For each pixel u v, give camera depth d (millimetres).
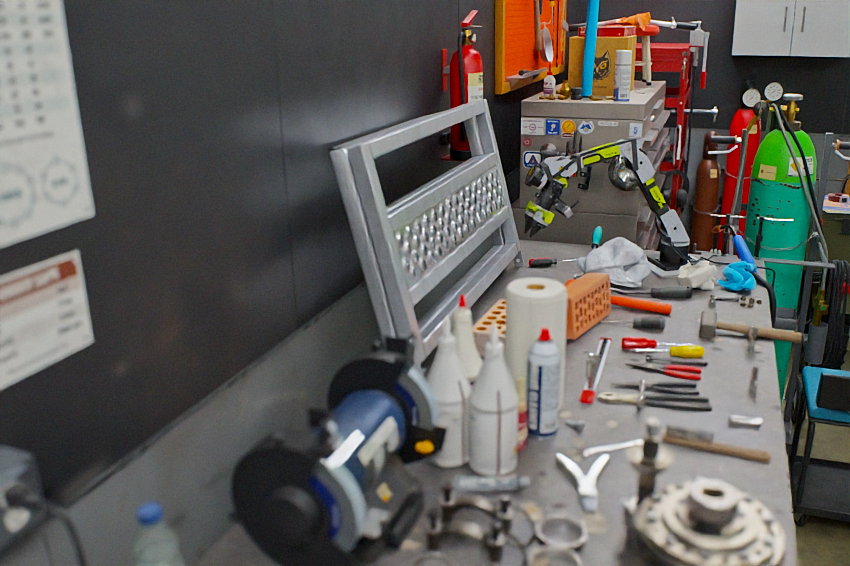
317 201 1850
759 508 1116
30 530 1116
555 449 1526
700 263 2402
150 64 1262
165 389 1385
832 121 4481
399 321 1755
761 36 4194
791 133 2765
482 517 1324
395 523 1305
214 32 1411
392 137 1794
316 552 1141
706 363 1861
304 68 1729
